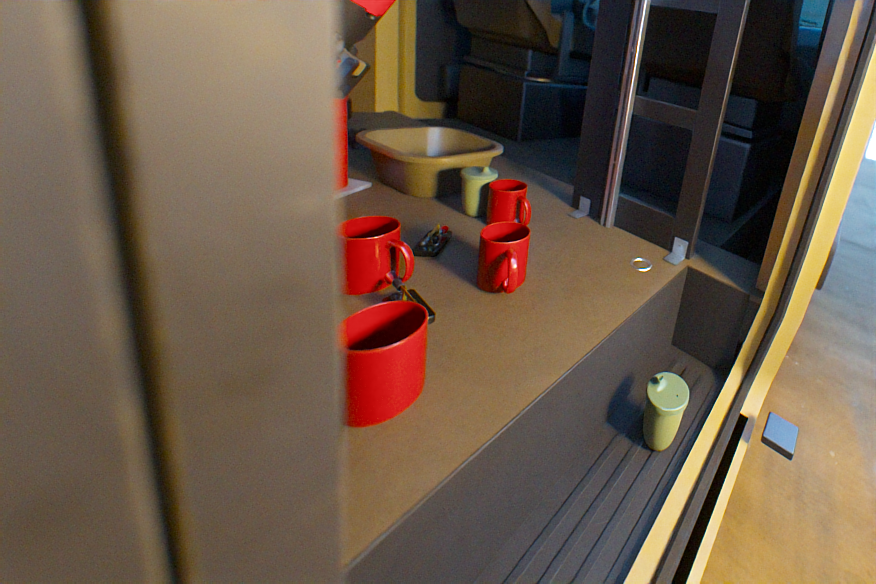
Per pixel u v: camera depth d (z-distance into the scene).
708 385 0.779
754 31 0.956
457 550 0.389
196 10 0.088
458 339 0.506
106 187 0.090
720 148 1.097
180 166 0.092
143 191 0.088
